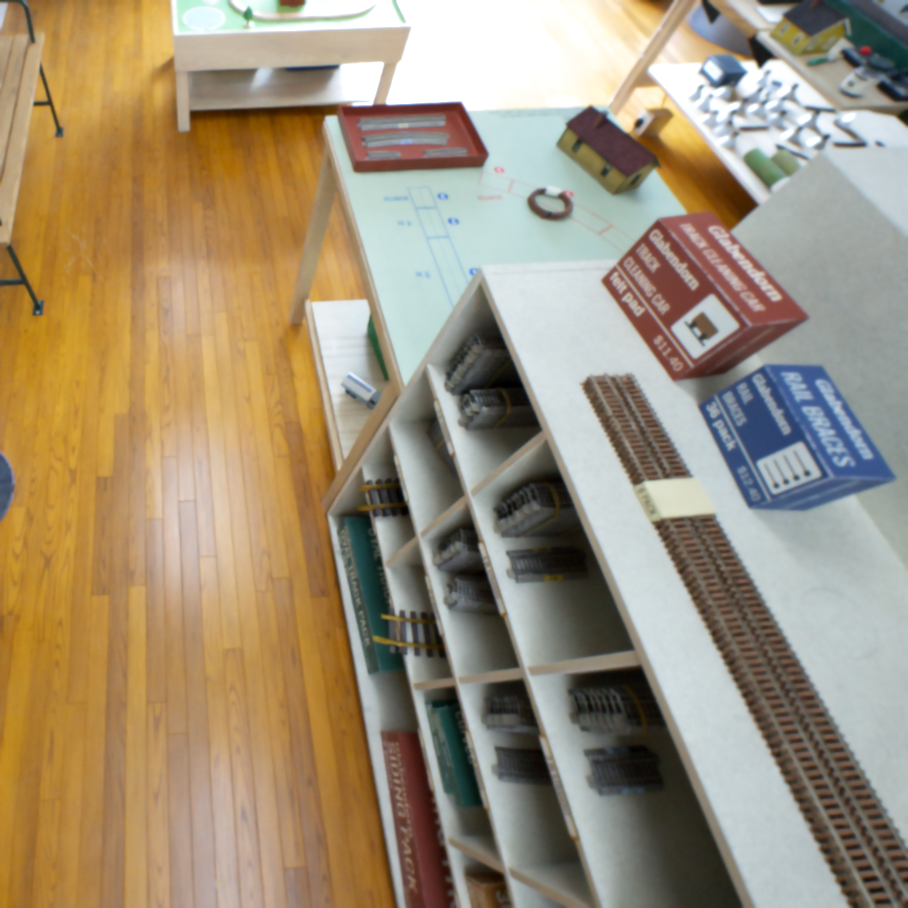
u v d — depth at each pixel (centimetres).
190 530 177.8
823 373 55.7
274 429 196.1
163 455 191.5
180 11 257.6
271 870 134.5
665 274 64.8
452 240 124.4
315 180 264.5
